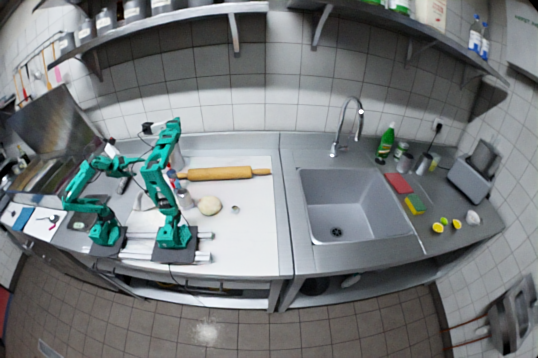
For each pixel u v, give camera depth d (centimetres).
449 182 81.4
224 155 97.6
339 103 85.4
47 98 55.4
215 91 82.0
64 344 62.2
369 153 100.5
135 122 90.3
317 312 112.4
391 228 74.1
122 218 65.6
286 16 58.1
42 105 57.7
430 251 52.2
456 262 85.7
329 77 76.8
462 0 27.1
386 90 78.1
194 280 59.8
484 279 58.9
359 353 84.2
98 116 84.8
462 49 34.8
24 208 61.5
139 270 57.8
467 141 85.4
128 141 95.7
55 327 70.4
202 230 59.7
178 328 101.2
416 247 54.5
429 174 86.8
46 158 96.9
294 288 69.6
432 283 109.0
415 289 113.7
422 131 92.1
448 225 59.7
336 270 51.7
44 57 49.4
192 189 78.6
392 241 57.6
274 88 81.5
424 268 109.0
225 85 80.2
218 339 98.0
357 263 52.8
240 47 68.1
